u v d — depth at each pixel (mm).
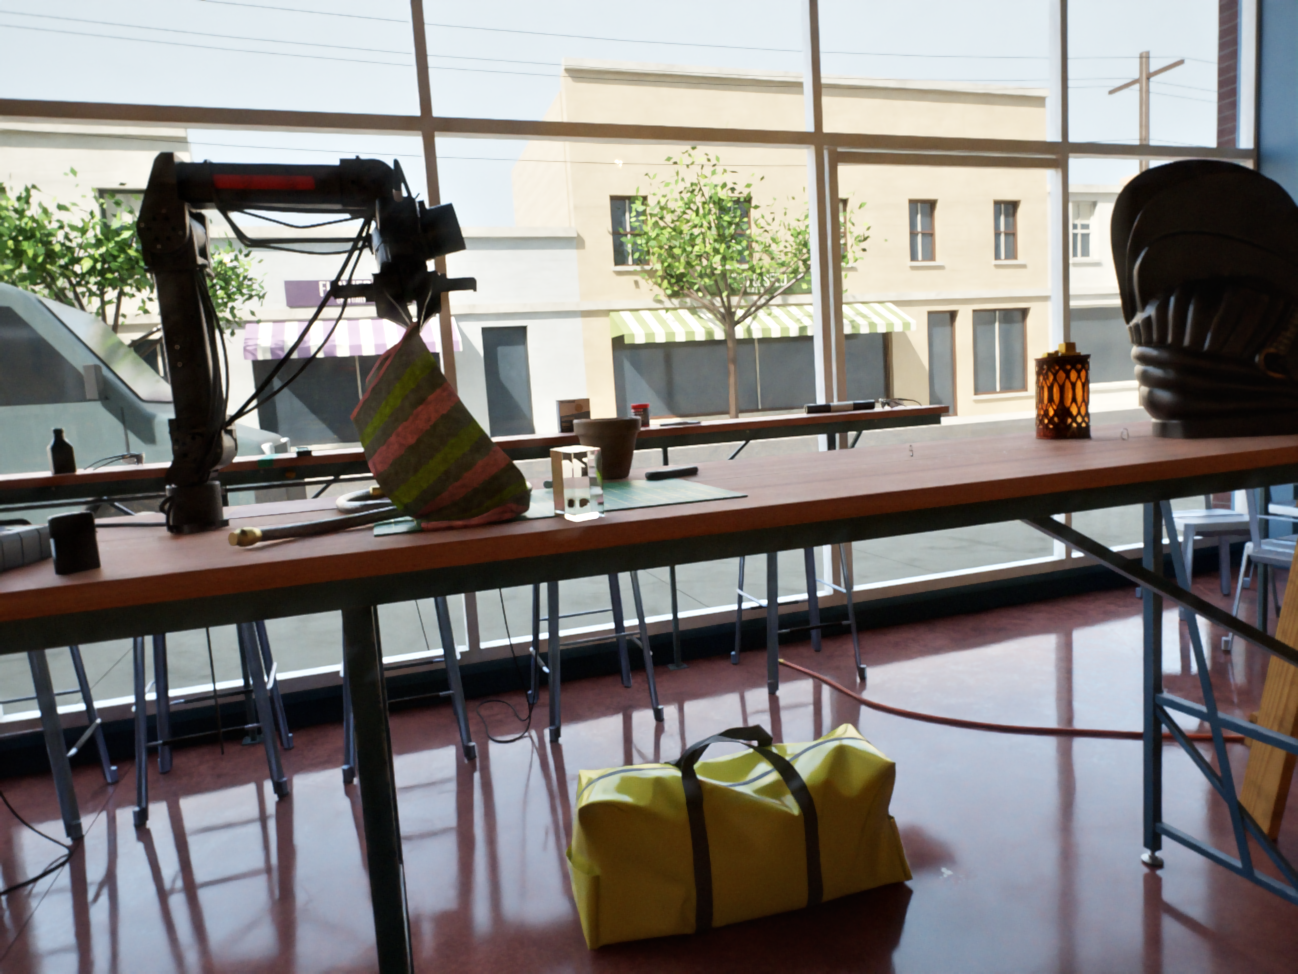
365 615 851
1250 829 1789
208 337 1022
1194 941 1755
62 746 2507
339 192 1050
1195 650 1865
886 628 4084
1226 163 1447
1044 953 1747
